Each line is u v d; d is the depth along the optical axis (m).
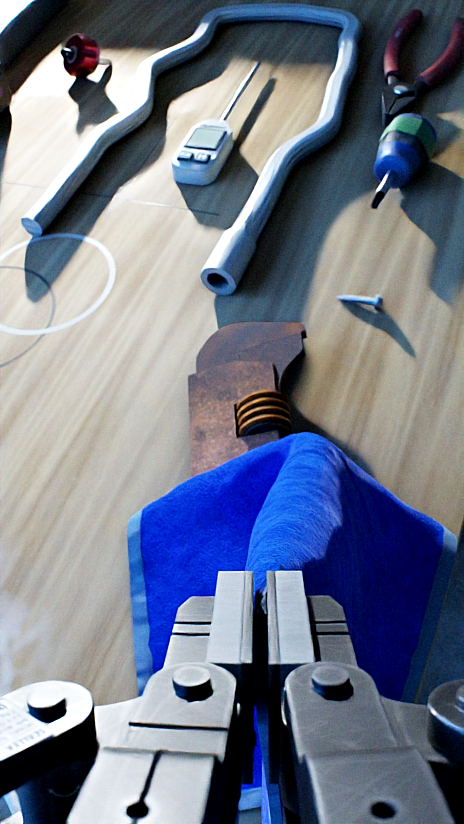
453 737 0.077
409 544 0.285
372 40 0.549
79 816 0.058
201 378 0.339
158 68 0.520
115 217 0.431
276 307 0.377
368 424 0.331
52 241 0.422
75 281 0.400
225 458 0.310
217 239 0.412
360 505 0.271
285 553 0.159
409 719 0.087
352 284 0.384
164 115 0.496
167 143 0.474
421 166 0.420
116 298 0.389
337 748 0.075
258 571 0.144
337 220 0.415
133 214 0.431
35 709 0.082
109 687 0.268
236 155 0.460
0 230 0.433
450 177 0.435
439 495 0.307
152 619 0.279
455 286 0.379
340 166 0.446
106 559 0.300
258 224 0.397
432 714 0.081
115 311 0.384
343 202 0.425
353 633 0.233
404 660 0.260
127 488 0.320
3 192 0.456
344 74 0.488
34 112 0.514
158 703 0.085
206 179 0.439
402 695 0.253
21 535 0.309
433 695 0.084
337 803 0.059
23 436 0.340
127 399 0.349
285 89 0.507
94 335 0.375
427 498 0.306
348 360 0.353
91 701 0.085
